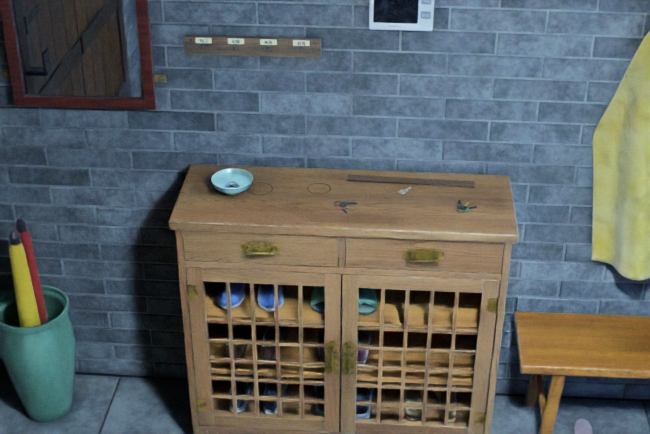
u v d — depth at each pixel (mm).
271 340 3568
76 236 3650
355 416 3474
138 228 3617
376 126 3341
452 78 3235
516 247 3533
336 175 3356
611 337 3448
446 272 3150
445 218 3128
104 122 3409
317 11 3157
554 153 3339
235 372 3460
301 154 3415
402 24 3131
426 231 3066
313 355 3522
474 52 3185
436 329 3273
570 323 3516
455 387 3391
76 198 3569
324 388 3422
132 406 3813
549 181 3393
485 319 3228
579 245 3512
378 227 3085
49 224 3634
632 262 3318
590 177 3374
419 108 3297
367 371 3449
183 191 3269
